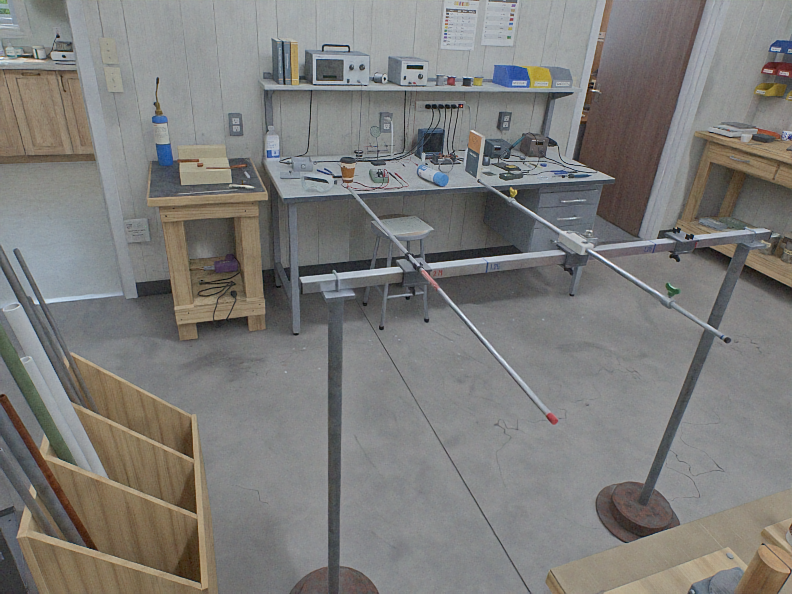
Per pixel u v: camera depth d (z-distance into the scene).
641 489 2.056
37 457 1.087
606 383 2.752
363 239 3.561
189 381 2.565
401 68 2.879
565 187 3.111
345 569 1.697
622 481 2.185
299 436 2.294
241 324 3.023
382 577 1.762
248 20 2.750
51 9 5.201
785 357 3.069
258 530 1.886
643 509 1.973
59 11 5.229
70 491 1.204
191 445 1.737
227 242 3.252
